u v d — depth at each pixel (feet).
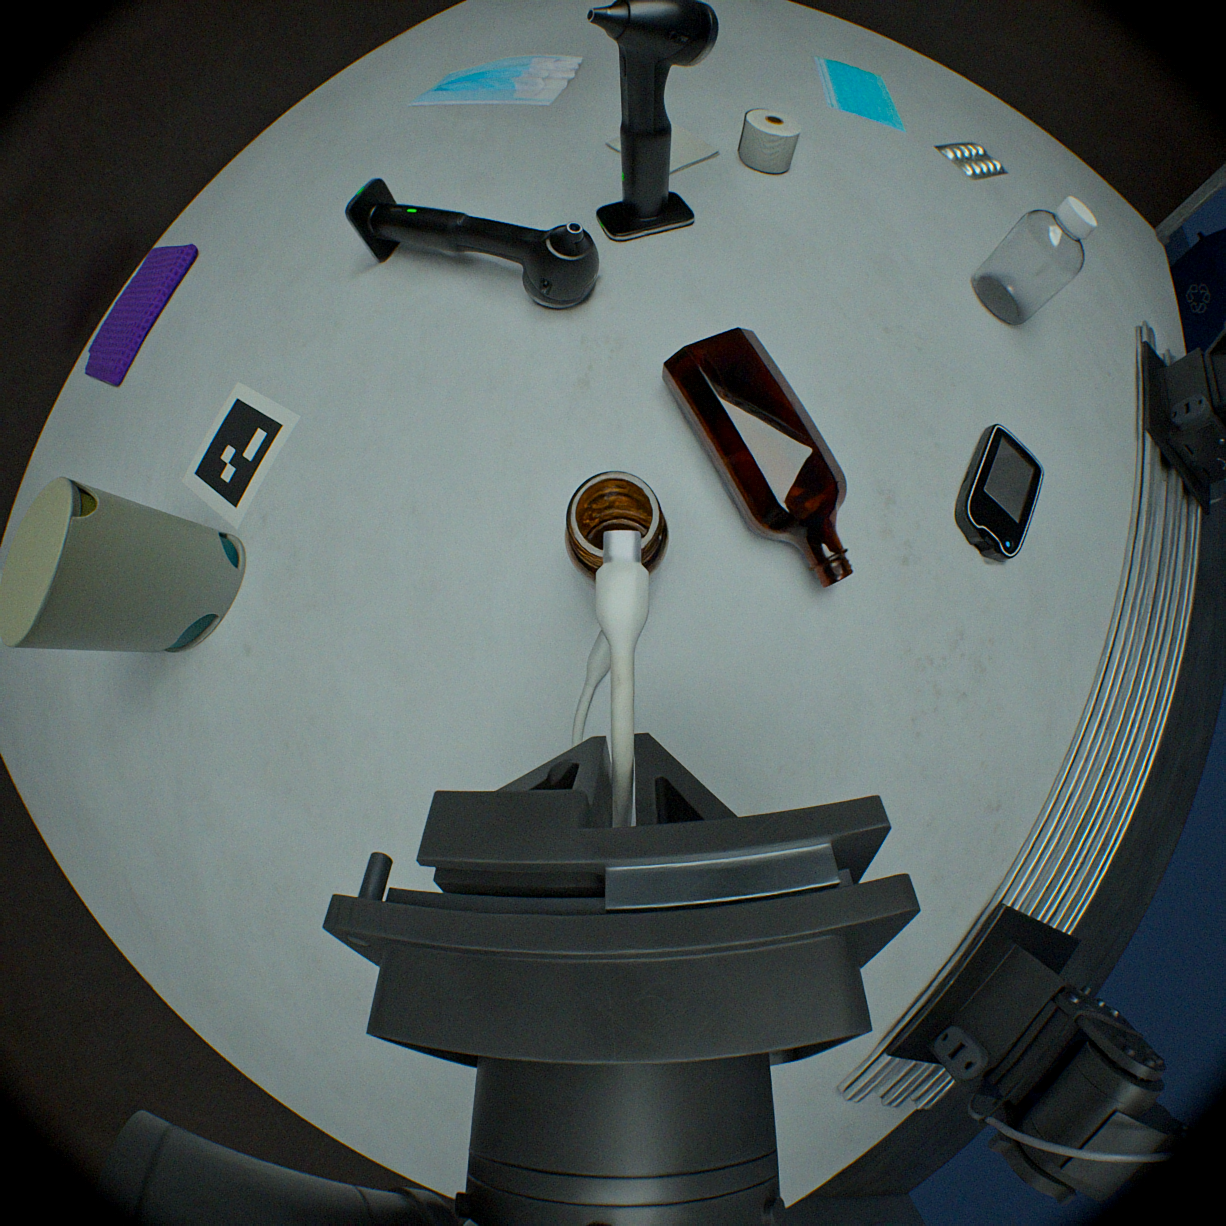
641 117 0.675
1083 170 1.055
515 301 1.003
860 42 1.143
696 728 0.908
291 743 0.930
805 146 1.042
